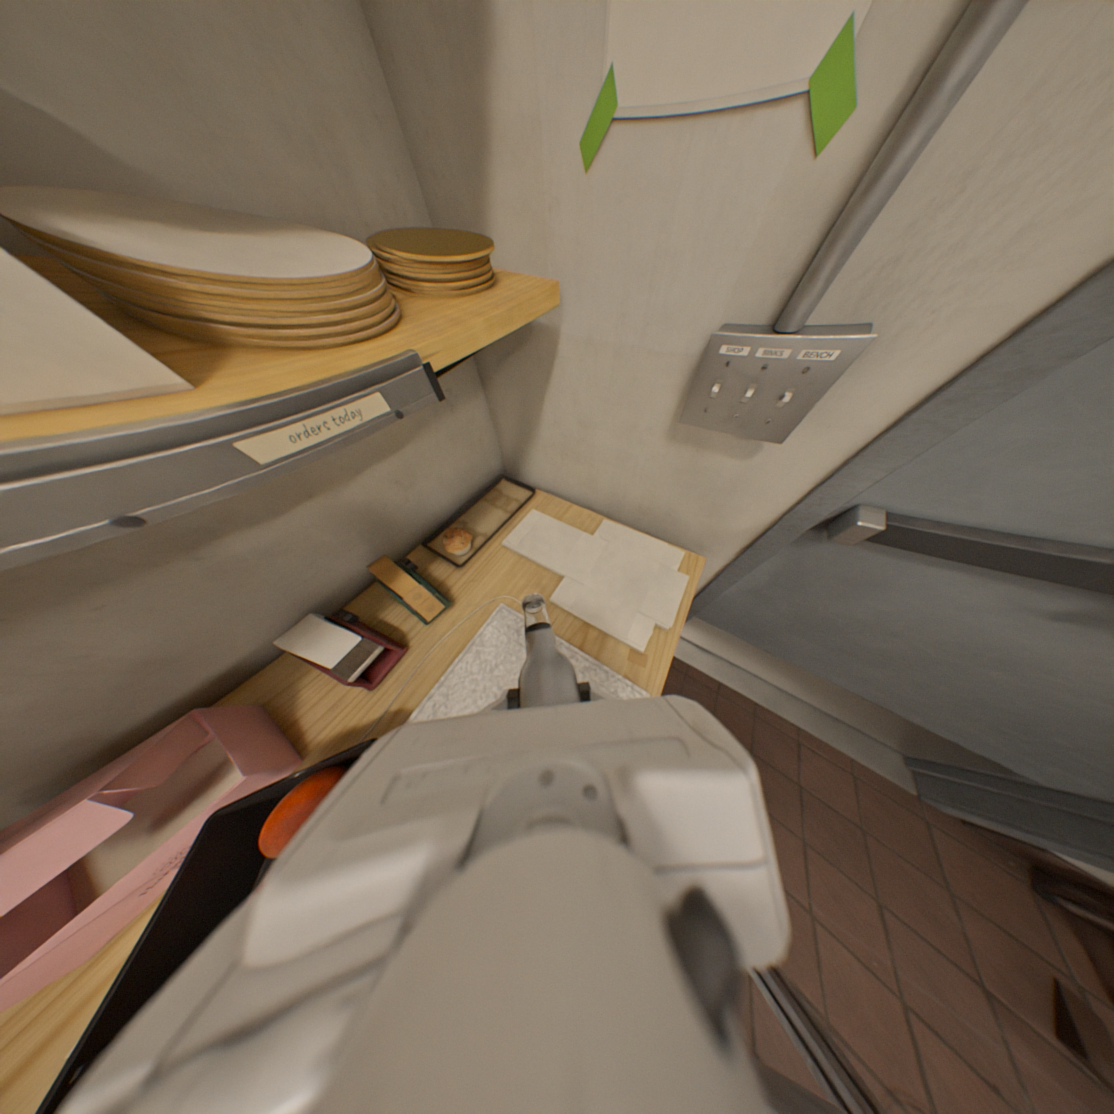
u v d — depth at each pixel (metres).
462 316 0.325
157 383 0.199
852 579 0.678
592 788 0.109
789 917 0.960
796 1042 0.550
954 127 0.275
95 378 0.188
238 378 0.221
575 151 0.363
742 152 0.311
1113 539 0.480
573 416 0.609
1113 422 0.407
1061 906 1.033
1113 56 0.255
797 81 0.285
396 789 0.118
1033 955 0.982
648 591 0.595
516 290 0.382
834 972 0.926
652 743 0.133
